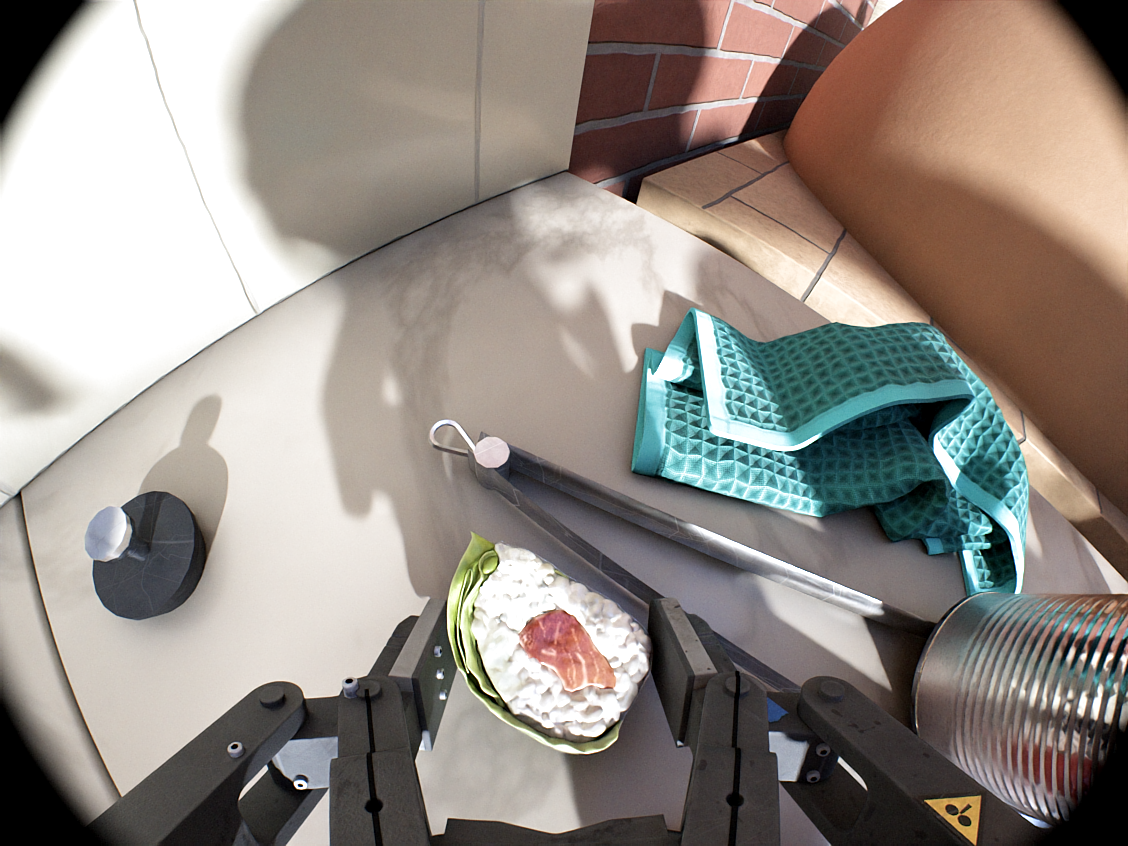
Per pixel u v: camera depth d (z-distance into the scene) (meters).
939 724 0.096
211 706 0.091
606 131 0.328
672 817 0.095
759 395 0.169
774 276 0.341
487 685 0.091
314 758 0.058
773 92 0.555
